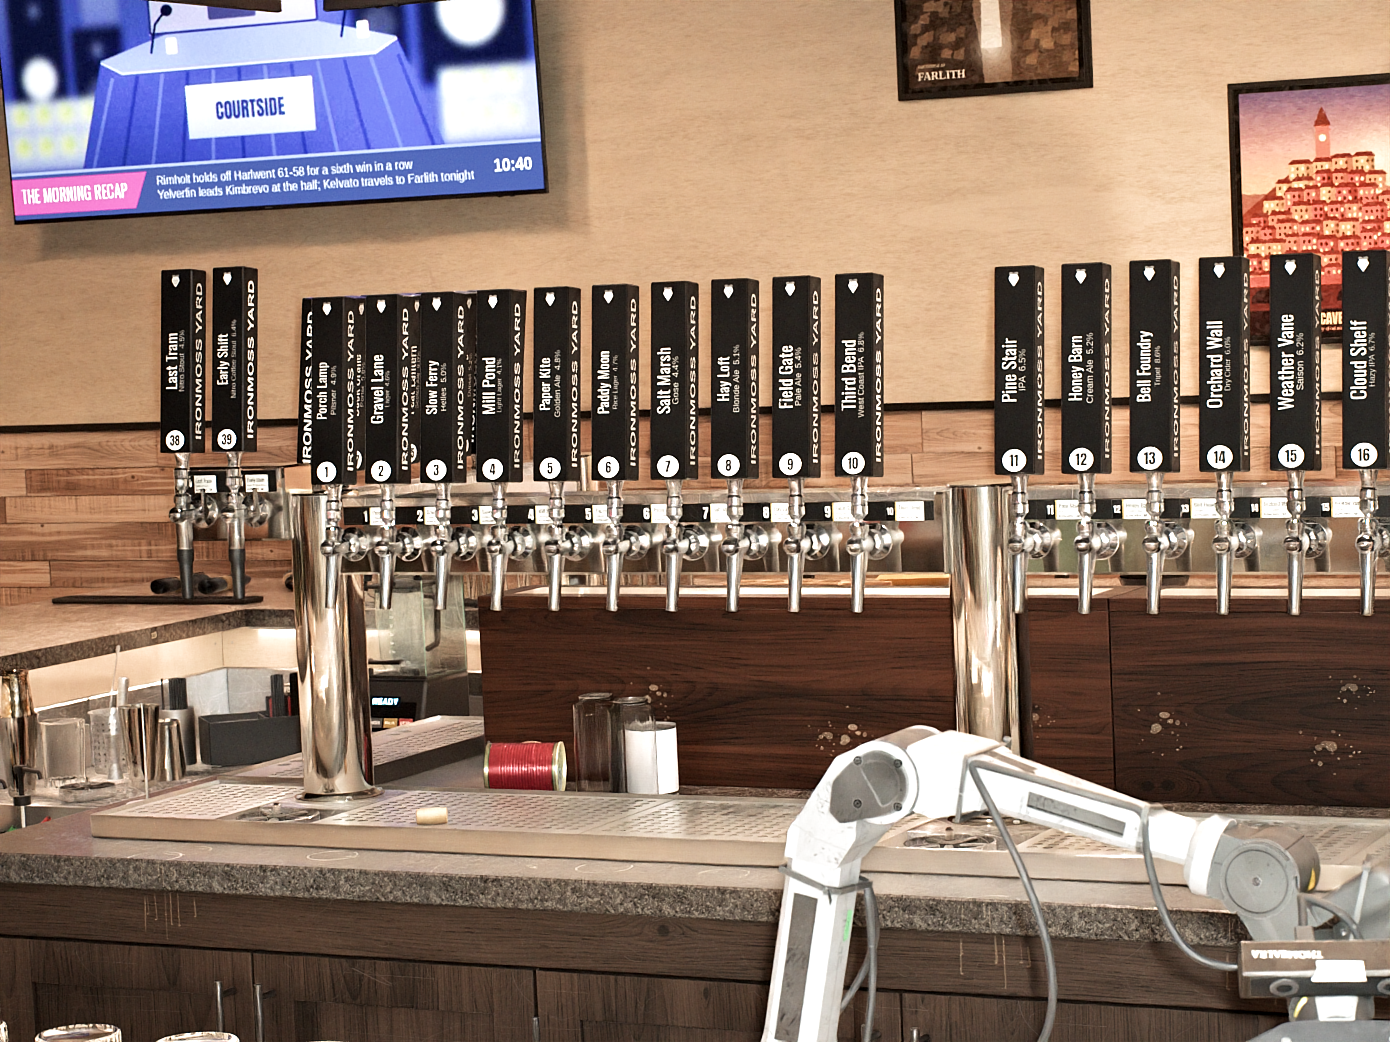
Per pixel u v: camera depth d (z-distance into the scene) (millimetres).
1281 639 4711
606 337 4655
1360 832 4316
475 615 7750
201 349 4992
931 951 4198
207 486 5032
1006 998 4161
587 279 9489
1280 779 4729
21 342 10415
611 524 4658
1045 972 4130
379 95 9531
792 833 2327
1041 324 4390
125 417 10260
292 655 8040
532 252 9563
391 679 7509
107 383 10280
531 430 9602
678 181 9332
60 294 10332
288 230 9932
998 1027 4165
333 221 9858
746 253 9256
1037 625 4876
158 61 9856
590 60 9425
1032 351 4366
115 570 10311
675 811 4737
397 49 9483
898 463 9087
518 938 4471
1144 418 4294
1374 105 8407
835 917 2328
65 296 10324
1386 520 4220
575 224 9492
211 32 9758
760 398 9274
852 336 4484
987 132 8903
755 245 9241
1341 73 8457
